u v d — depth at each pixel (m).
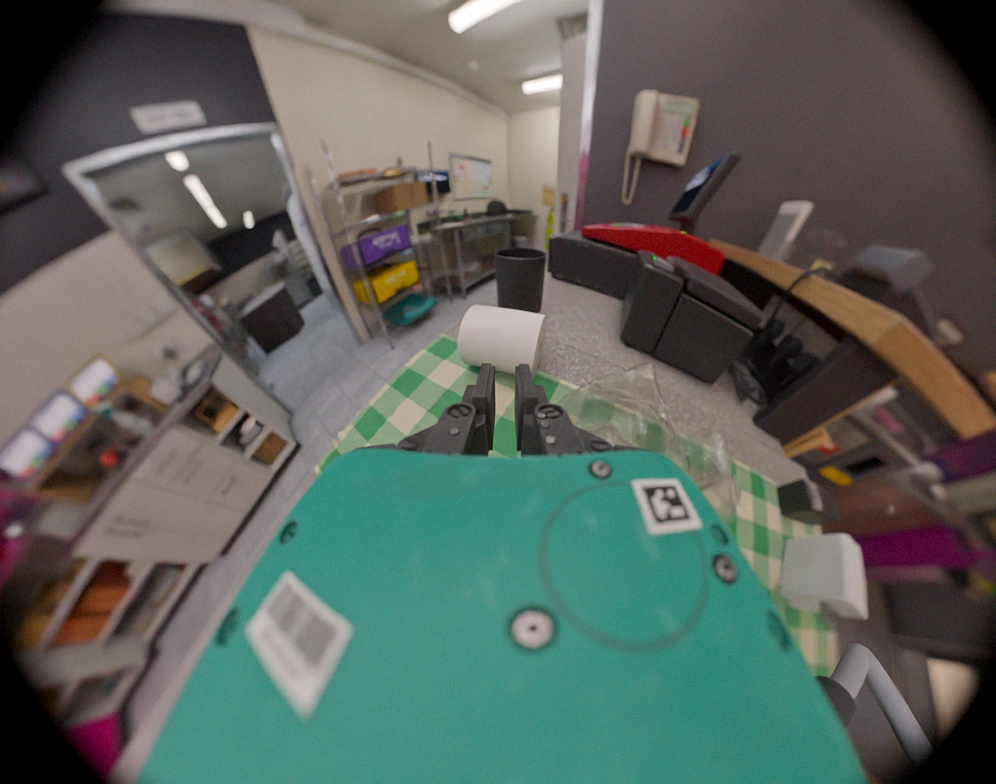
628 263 0.311
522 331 0.187
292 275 2.550
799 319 0.112
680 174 0.281
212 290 1.588
